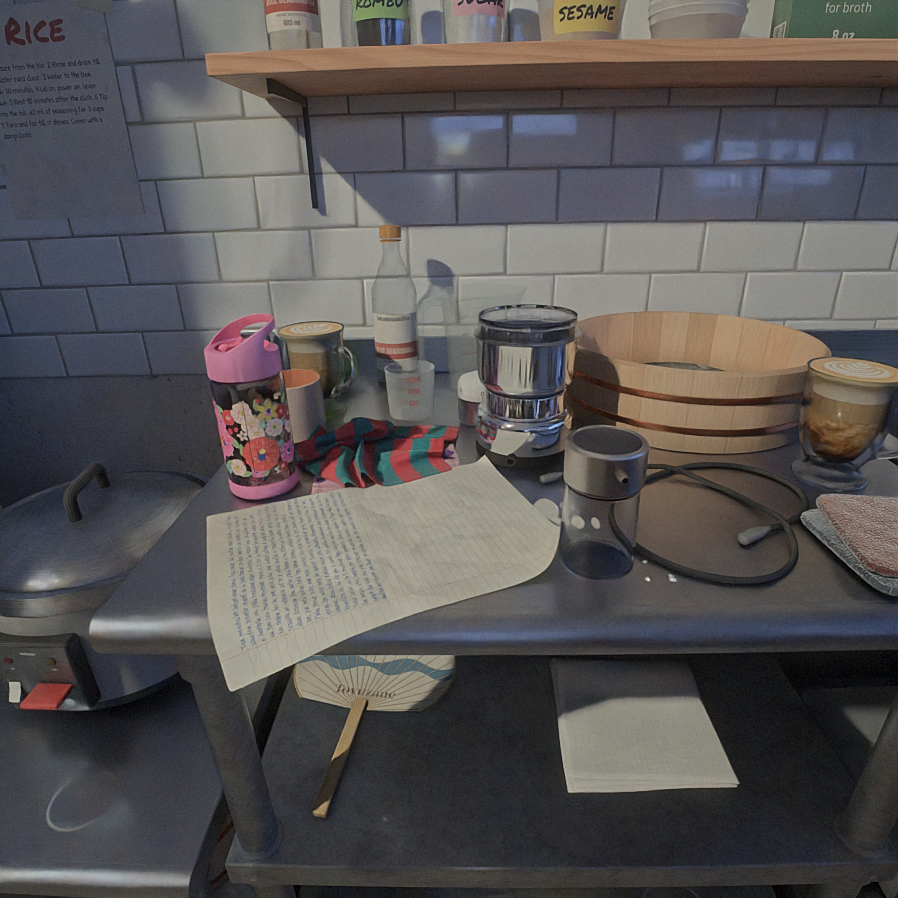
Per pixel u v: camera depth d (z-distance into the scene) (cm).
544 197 86.0
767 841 60.6
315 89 74.5
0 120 82.2
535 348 57.0
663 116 81.1
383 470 62.9
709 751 70.0
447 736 73.9
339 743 72.2
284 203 86.9
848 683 105.4
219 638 41.8
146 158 84.6
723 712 76.0
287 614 42.7
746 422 63.6
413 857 60.3
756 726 73.8
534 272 90.5
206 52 78.8
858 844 59.0
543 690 80.3
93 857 58.6
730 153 82.8
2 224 88.7
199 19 77.2
